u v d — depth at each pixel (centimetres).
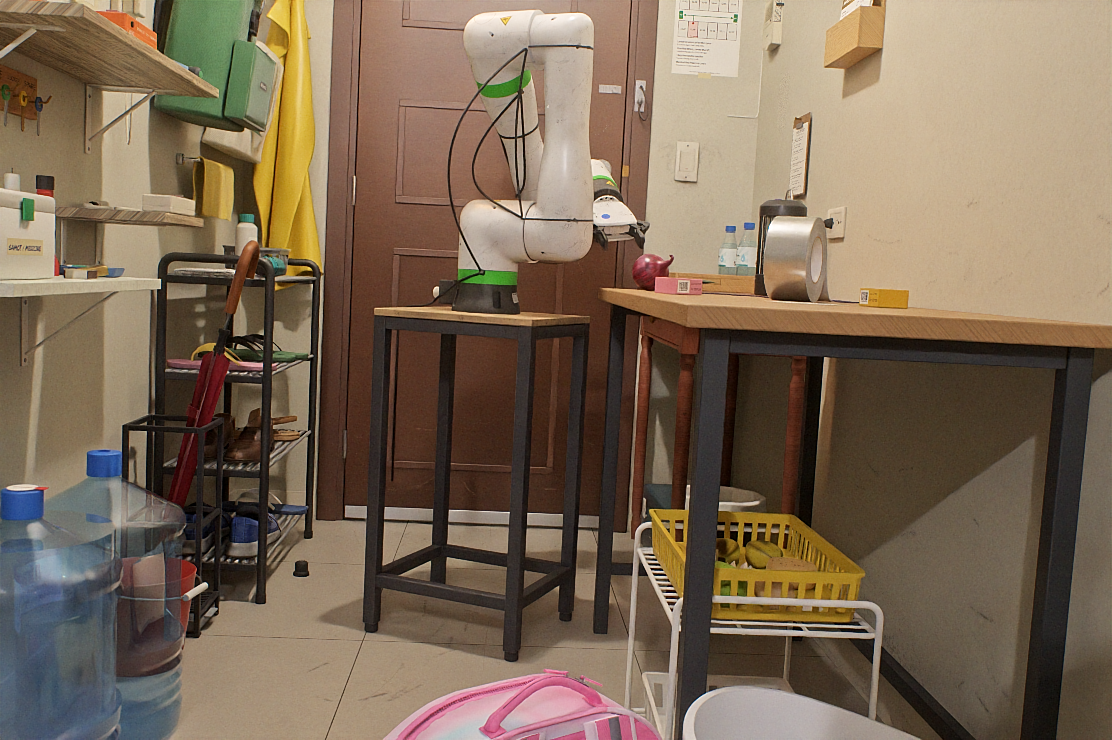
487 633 244.9
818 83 274.0
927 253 198.1
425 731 93.0
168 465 256.6
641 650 239.1
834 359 249.9
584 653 235.3
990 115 174.8
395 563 249.6
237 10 243.3
